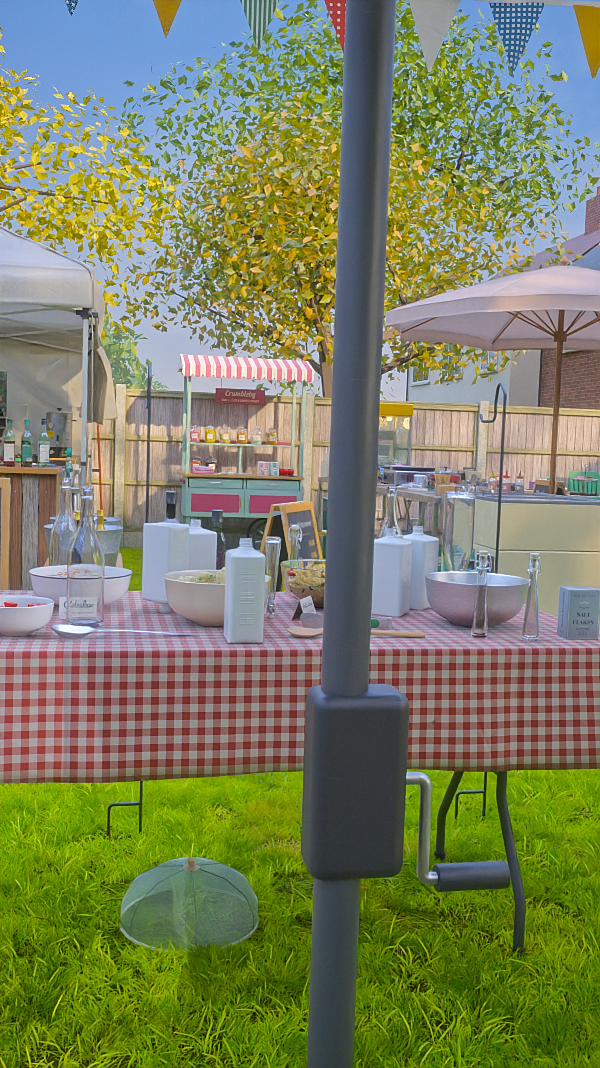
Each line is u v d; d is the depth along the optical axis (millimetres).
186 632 2109
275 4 2849
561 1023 1970
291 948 2282
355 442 760
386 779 781
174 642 1999
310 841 782
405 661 2019
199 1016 1999
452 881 816
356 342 754
